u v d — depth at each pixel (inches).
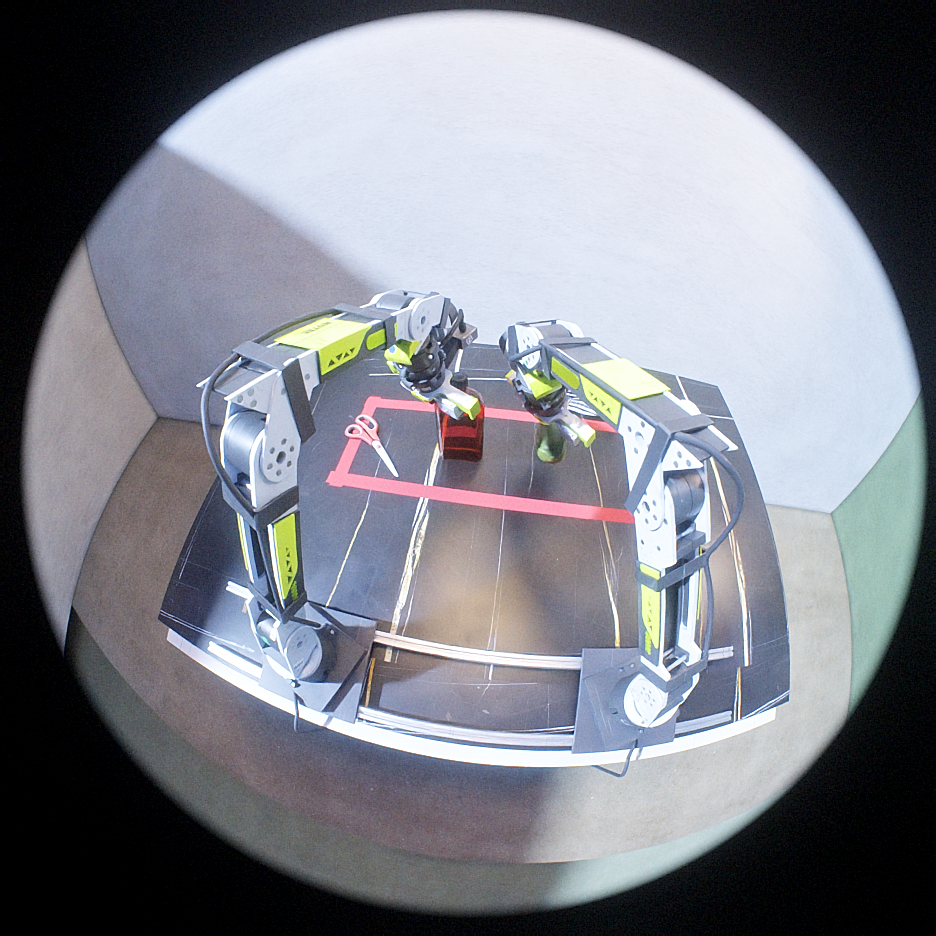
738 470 29.48
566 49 13.52
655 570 11.55
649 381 12.37
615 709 16.06
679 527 12.43
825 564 53.36
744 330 37.89
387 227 38.09
